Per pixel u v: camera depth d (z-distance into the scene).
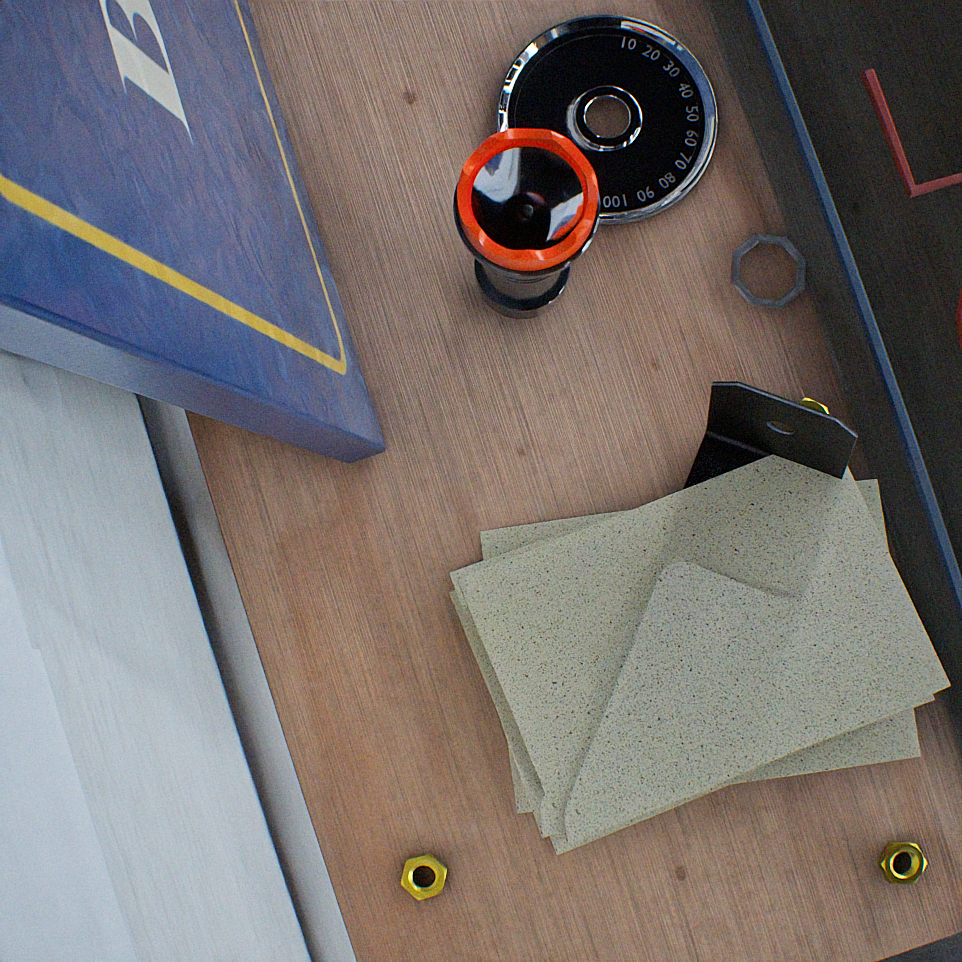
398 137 0.865
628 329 0.854
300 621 0.840
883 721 0.814
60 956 0.416
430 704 0.836
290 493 0.847
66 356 0.494
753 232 0.859
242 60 0.808
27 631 0.496
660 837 0.828
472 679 0.837
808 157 0.847
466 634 0.839
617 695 0.804
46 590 0.536
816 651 0.804
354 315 0.856
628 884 0.826
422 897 0.816
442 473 0.847
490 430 0.849
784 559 0.821
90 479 0.670
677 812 0.829
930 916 0.823
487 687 0.836
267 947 0.722
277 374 0.677
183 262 0.596
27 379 0.605
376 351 0.854
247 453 0.849
